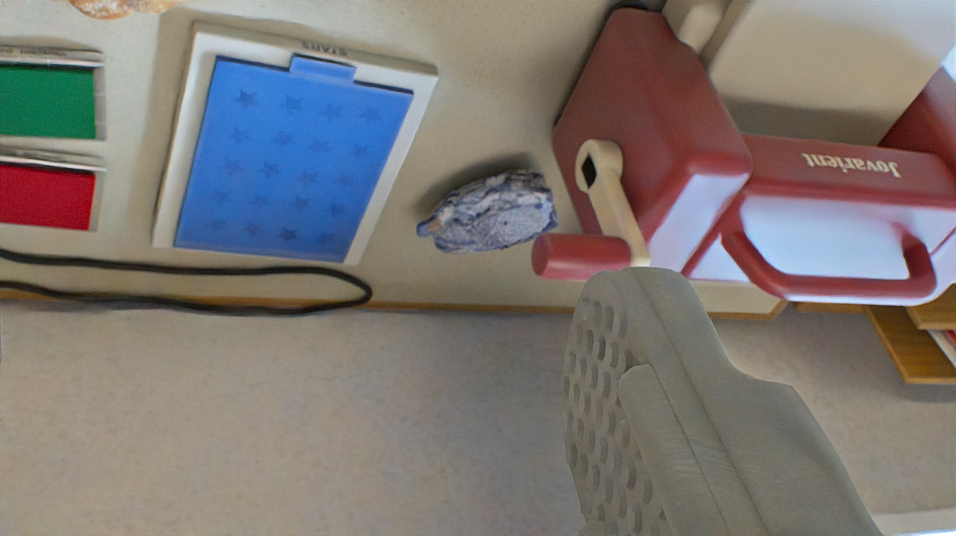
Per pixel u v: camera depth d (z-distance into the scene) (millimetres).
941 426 957
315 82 595
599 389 112
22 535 628
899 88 638
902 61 618
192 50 567
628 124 576
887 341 897
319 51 588
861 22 585
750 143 573
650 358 99
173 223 673
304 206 677
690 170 527
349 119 623
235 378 750
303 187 663
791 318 993
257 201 665
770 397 95
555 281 837
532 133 690
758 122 637
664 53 580
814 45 592
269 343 780
